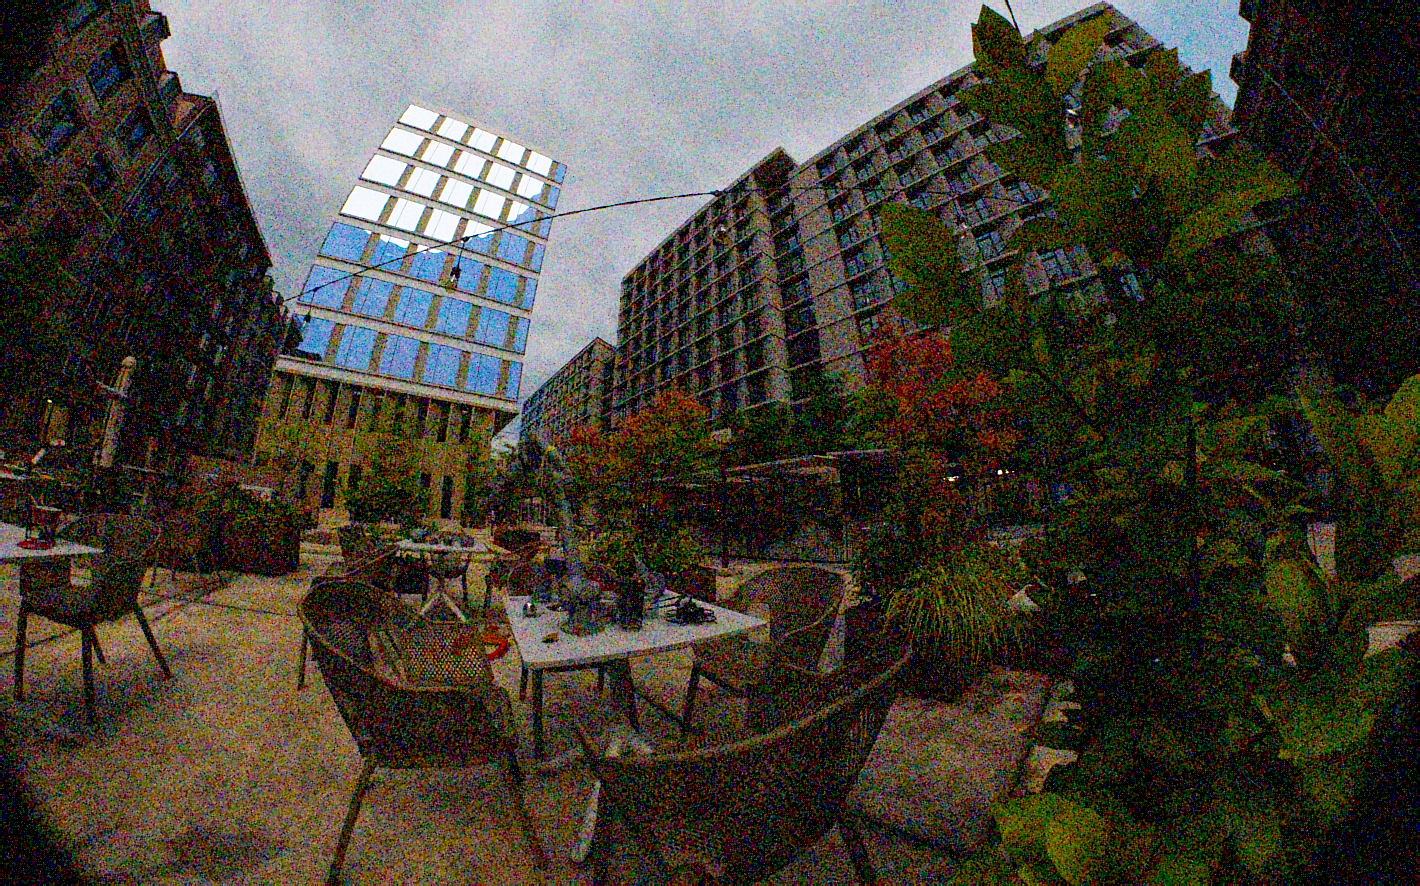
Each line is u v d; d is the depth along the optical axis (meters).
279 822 0.389
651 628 0.966
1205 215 0.086
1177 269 0.136
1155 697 0.185
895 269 0.311
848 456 7.476
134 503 3.072
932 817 0.691
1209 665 0.097
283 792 0.497
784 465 8.173
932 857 0.538
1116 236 0.157
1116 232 0.155
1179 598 0.192
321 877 0.307
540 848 0.610
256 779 0.480
